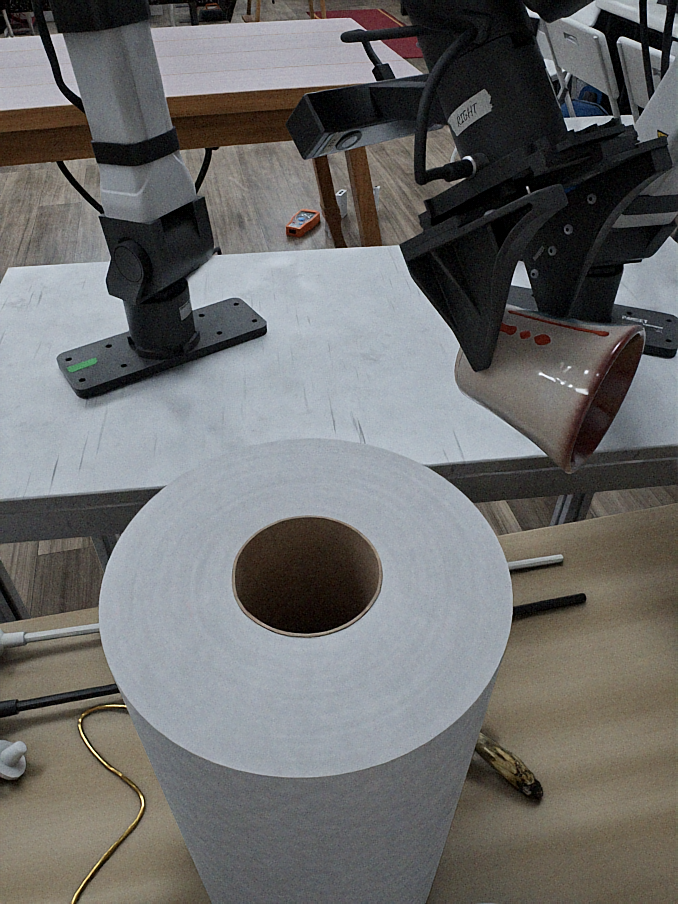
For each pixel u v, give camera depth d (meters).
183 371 0.659
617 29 2.955
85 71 0.503
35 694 0.426
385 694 0.181
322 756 0.169
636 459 0.589
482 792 0.384
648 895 0.345
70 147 1.481
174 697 0.181
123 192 0.548
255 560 0.228
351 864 0.213
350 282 0.787
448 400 0.626
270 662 0.188
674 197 0.561
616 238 0.608
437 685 0.183
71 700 0.411
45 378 0.651
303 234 2.717
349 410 0.616
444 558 0.215
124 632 0.195
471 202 0.385
